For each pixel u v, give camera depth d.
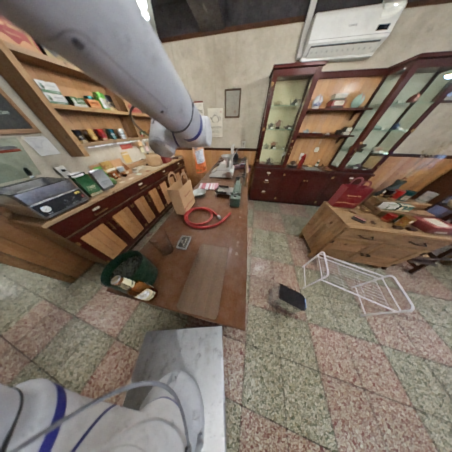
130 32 0.101
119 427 0.173
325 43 1.203
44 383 0.163
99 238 1.180
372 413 0.671
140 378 0.328
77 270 1.322
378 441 0.609
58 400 0.158
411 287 1.204
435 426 0.634
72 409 0.172
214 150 2.384
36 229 0.922
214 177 1.502
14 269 1.421
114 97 1.395
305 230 1.643
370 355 0.848
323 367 0.811
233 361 0.843
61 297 1.177
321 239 1.313
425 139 1.653
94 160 1.360
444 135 1.585
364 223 1.023
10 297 1.178
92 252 1.127
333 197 1.242
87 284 1.277
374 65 1.327
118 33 0.094
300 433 0.632
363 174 1.818
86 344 0.914
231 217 0.842
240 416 0.675
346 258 1.314
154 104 0.169
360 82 1.418
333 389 0.740
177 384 0.290
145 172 1.730
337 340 0.915
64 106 0.955
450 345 0.874
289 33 1.300
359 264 1.421
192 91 1.820
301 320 1.018
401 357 0.836
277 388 0.749
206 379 0.326
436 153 1.729
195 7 1.105
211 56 1.534
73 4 0.072
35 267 1.024
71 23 0.077
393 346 0.880
